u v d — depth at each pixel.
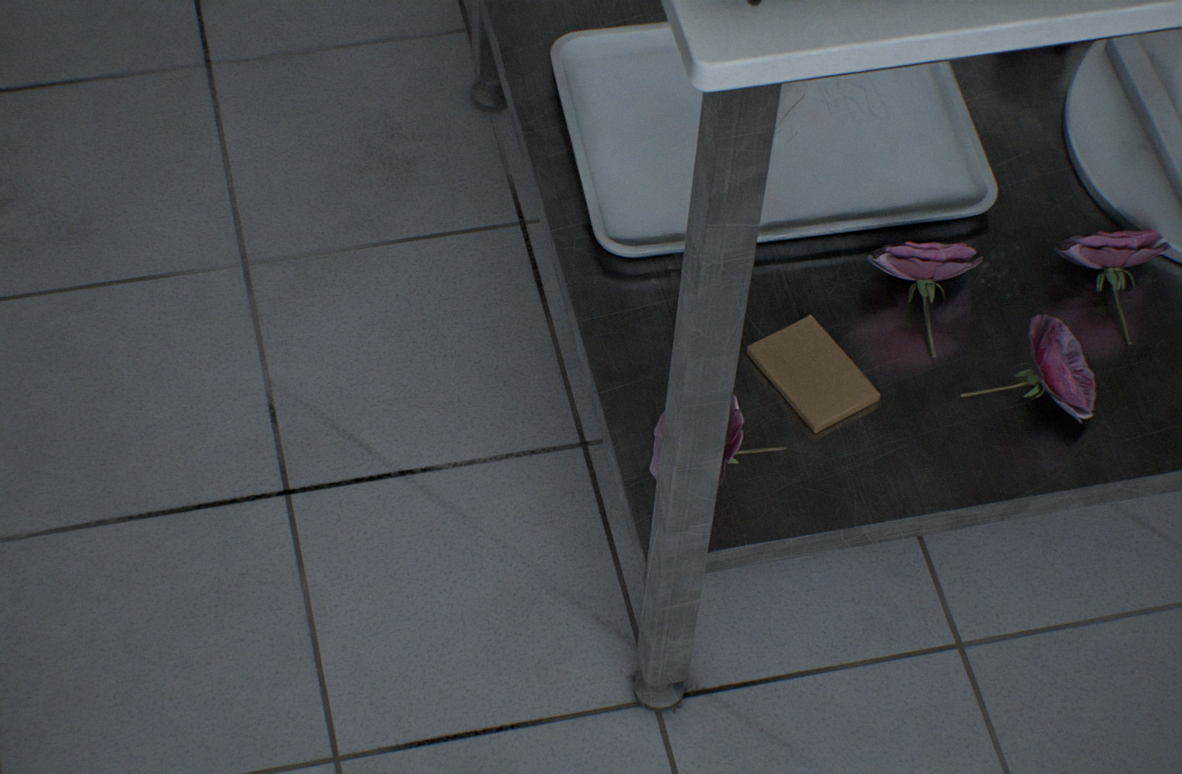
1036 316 2.091
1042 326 2.098
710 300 1.636
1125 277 2.215
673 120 2.305
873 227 2.211
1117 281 2.181
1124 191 2.253
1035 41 1.439
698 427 1.767
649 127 2.299
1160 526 2.286
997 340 2.163
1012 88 2.357
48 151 2.516
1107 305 2.193
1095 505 2.297
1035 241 2.237
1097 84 2.338
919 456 2.080
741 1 1.423
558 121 2.304
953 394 2.123
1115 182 2.260
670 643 2.042
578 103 2.313
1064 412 2.116
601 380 2.116
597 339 2.143
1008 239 2.237
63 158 2.511
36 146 2.519
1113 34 1.451
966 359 2.148
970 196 2.261
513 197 2.504
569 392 2.352
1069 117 2.309
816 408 2.092
